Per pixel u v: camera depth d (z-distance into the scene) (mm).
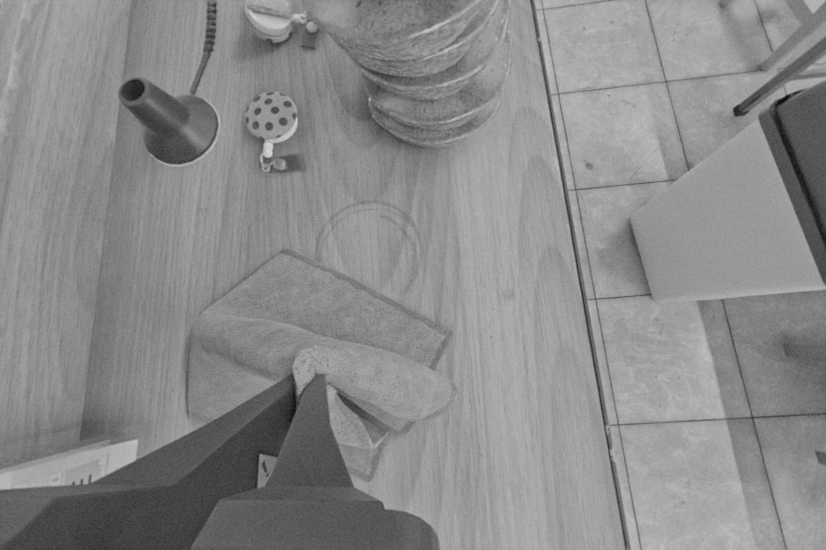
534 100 253
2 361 193
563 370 214
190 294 244
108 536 52
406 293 232
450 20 143
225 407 220
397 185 248
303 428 82
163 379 234
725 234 823
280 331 151
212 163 264
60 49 239
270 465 95
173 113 244
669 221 1004
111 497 53
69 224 235
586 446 205
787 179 658
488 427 211
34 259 212
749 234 762
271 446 96
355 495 51
